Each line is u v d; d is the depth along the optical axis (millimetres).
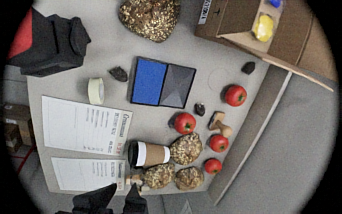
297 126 328
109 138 387
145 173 450
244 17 149
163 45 321
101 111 350
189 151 426
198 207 678
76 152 386
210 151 503
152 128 408
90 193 204
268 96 400
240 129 486
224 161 536
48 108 316
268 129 406
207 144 485
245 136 461
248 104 451
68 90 314
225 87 404
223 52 359
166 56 332
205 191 648
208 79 382
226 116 451
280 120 375
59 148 369
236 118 465
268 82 404
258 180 408
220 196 526
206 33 270
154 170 449
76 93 321
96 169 423
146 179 449
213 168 478
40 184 974
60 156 380
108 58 306
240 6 165
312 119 296
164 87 360
